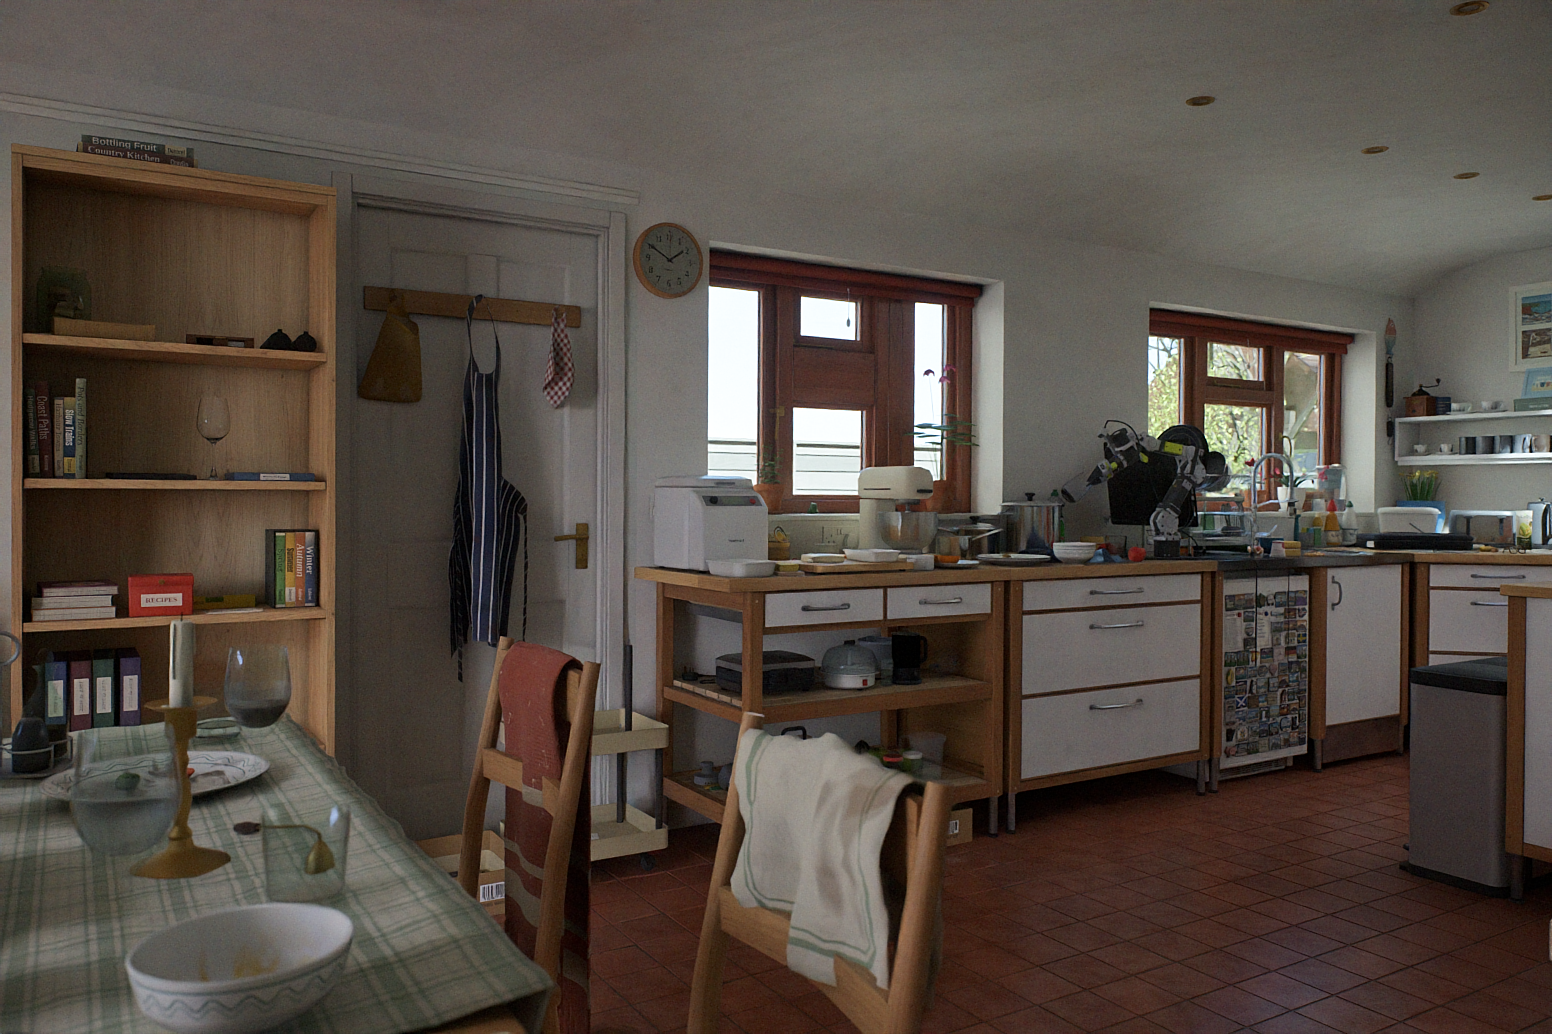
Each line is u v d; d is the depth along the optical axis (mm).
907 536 3947
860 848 977
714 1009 1214
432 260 3526
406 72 3236
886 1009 943
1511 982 2713
